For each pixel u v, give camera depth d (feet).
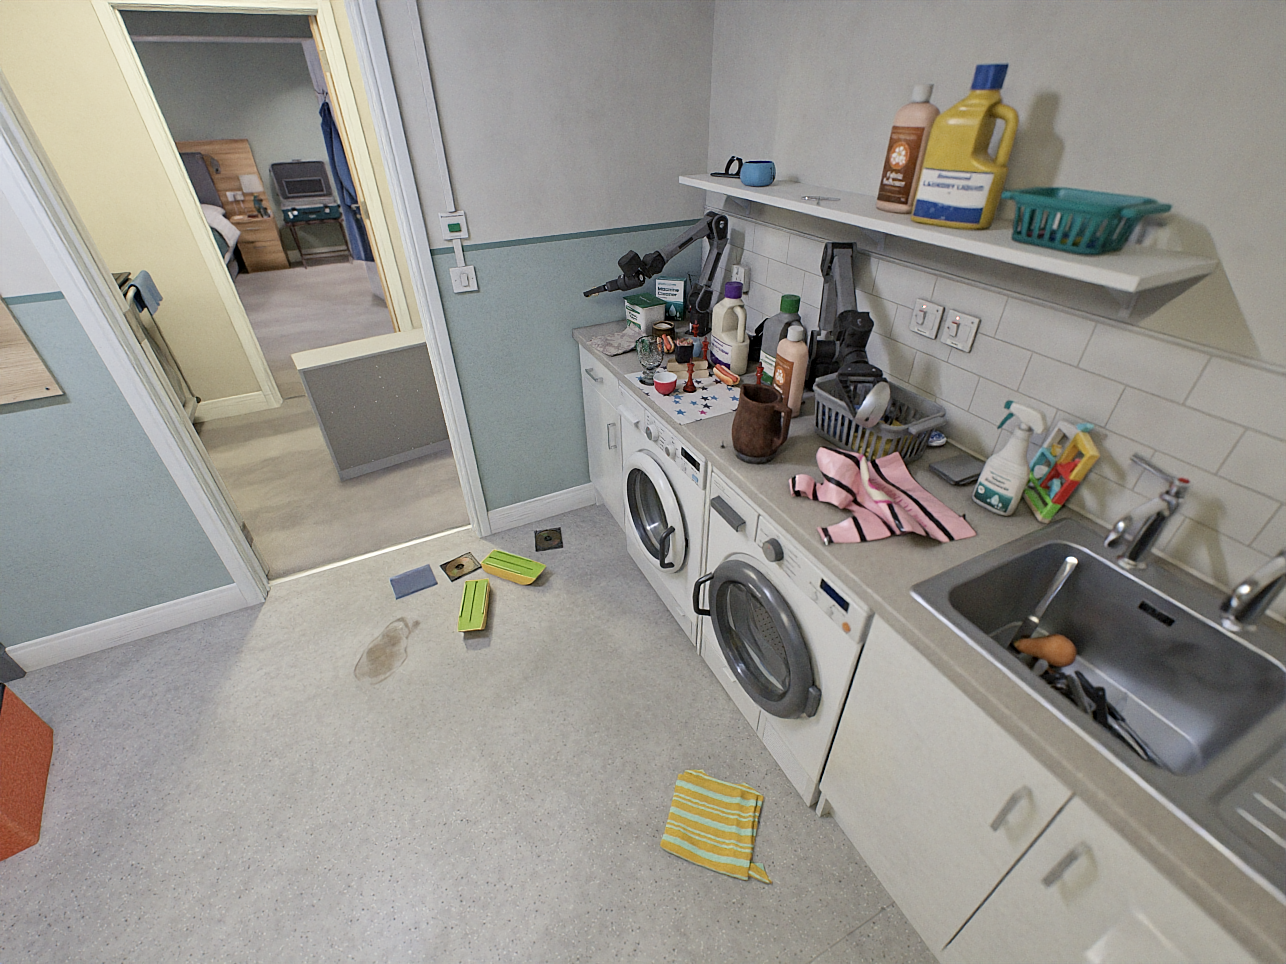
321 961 4.475
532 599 7.613
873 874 4.914
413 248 6.278
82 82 8.826
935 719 3.491
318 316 17.332
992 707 2.993
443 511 9.228
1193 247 3.322
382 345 9.519
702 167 7.310
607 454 7.898
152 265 10.297
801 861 5.004
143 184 9.707
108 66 8.860
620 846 5.123
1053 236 3.567
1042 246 3.503
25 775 5.416
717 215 6.609
